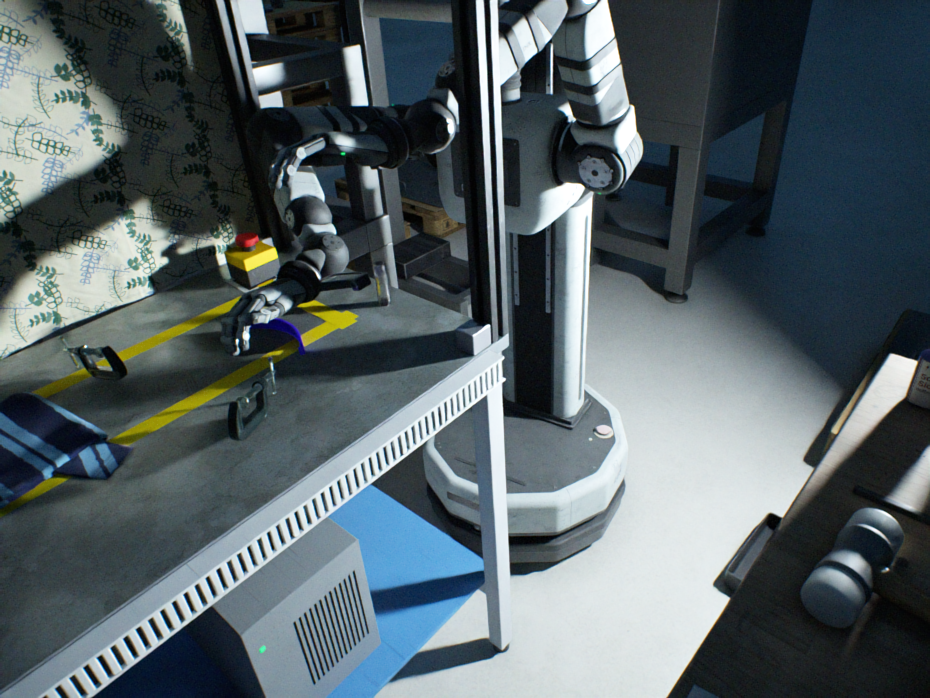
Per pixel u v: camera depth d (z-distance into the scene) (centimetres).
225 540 72.8
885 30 720.7
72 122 103.5
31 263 106.5
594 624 151.3
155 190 117.7
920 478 63.2
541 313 157.8
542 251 148.9
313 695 113.9
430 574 137.4
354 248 172.8
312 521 79.1
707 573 160.9
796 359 231.3
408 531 147.2
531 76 130.2
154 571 69.5
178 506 77.0
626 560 165.4
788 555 56.7
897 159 389.7
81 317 115.1
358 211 174.4
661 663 142.8
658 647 145.8
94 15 101.7
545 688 139.6
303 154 78.1
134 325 112.5
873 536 53.1
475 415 111.8
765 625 51.5
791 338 242.2
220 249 129.4
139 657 66.1
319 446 84.4
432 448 167.3
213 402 93.3
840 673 48.1
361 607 116.2
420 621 128.5
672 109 232.4
